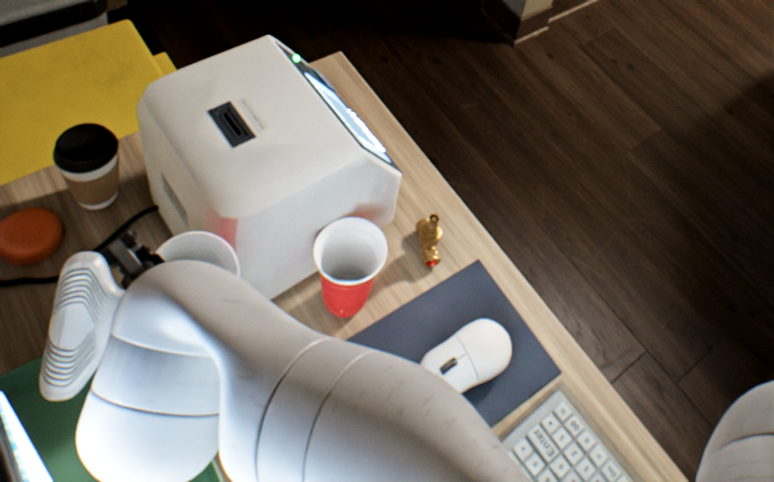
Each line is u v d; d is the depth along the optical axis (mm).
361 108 1120
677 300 1853
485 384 865
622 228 1972
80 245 885
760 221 2086
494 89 2234
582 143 2154
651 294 1849
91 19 1480
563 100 2260
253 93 845
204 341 357
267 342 355
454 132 2085
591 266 1871
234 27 2194
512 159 2060
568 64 2378
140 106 822
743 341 1810
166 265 400
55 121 1224
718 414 1668
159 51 2072
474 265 970
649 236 1972
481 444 299
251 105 832
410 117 2090
